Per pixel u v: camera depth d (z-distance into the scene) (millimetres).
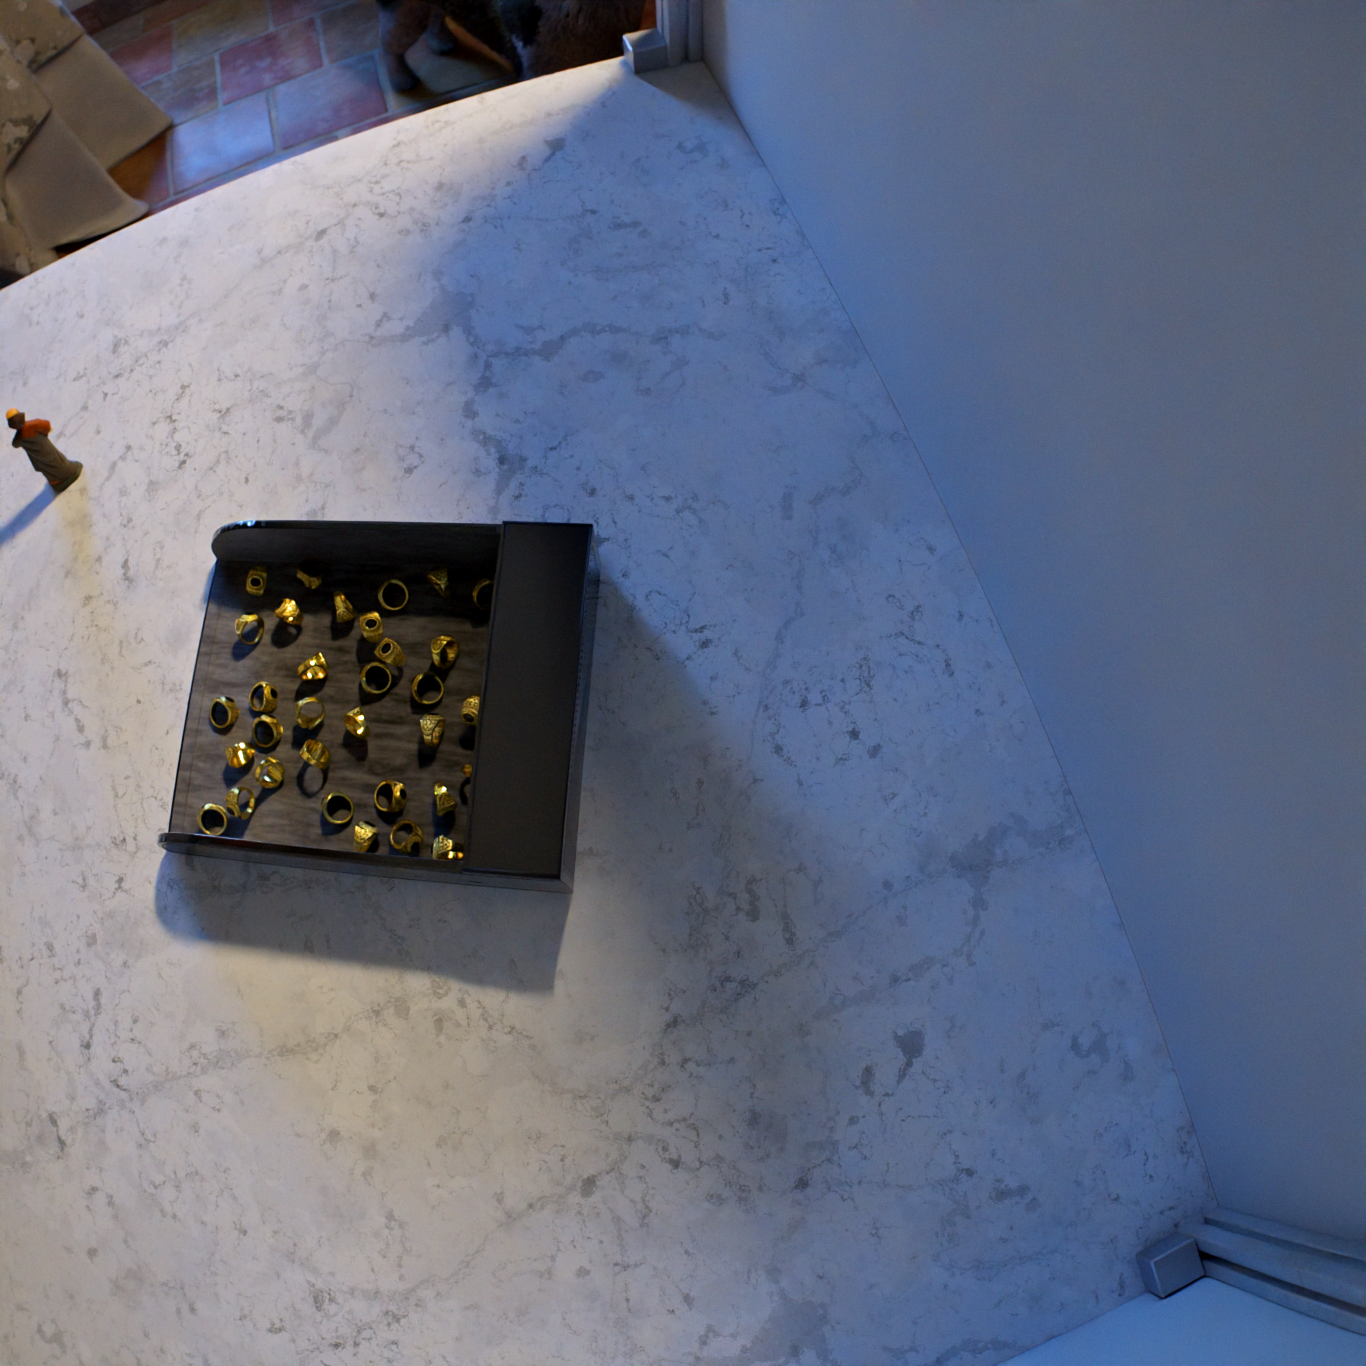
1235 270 427
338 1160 748
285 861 785
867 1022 782
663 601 884
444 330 968
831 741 848
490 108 1064
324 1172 744
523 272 988
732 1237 732
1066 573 722
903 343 865
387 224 1013
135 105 1983
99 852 820
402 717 847
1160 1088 759
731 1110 763
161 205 2022
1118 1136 748
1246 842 582
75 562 902
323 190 1032
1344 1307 479
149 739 850
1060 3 458
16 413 822
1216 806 608
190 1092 761
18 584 897
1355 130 314
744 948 800
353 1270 720
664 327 966
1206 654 573
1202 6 361
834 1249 728
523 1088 768
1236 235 416
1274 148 364
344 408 944
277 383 955
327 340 969
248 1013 782
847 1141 754
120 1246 716
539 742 768
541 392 945
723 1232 733
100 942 796
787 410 937
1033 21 489
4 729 853
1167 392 524
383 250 1002
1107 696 718
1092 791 790
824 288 979
